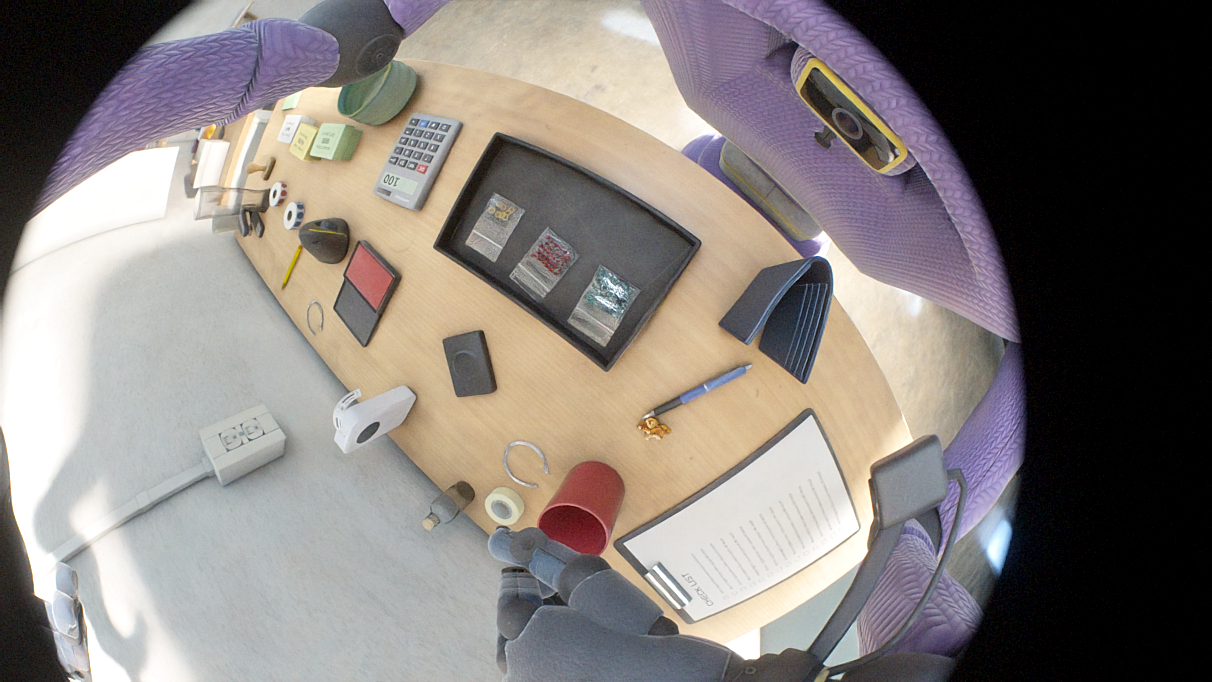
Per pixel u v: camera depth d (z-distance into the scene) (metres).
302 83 0.103
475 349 0.421
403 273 0.449
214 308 0.514
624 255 0.313
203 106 0.056
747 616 0.367
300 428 0.489
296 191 0.506
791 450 0.284
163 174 0.418
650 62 0.667
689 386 0.330
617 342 0.349
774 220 0.467
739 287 0.270
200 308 0.487
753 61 0.102
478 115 0.316
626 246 0.308
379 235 0.446
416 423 0.530
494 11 0.741
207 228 0.654
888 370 0.641
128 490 0.222
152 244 0.462
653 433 0.360
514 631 0.105
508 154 0.321
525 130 0.304
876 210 0.124
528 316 0.389
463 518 0.555
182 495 0.288
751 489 0.321
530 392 0.421
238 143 0.592
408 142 0.353
